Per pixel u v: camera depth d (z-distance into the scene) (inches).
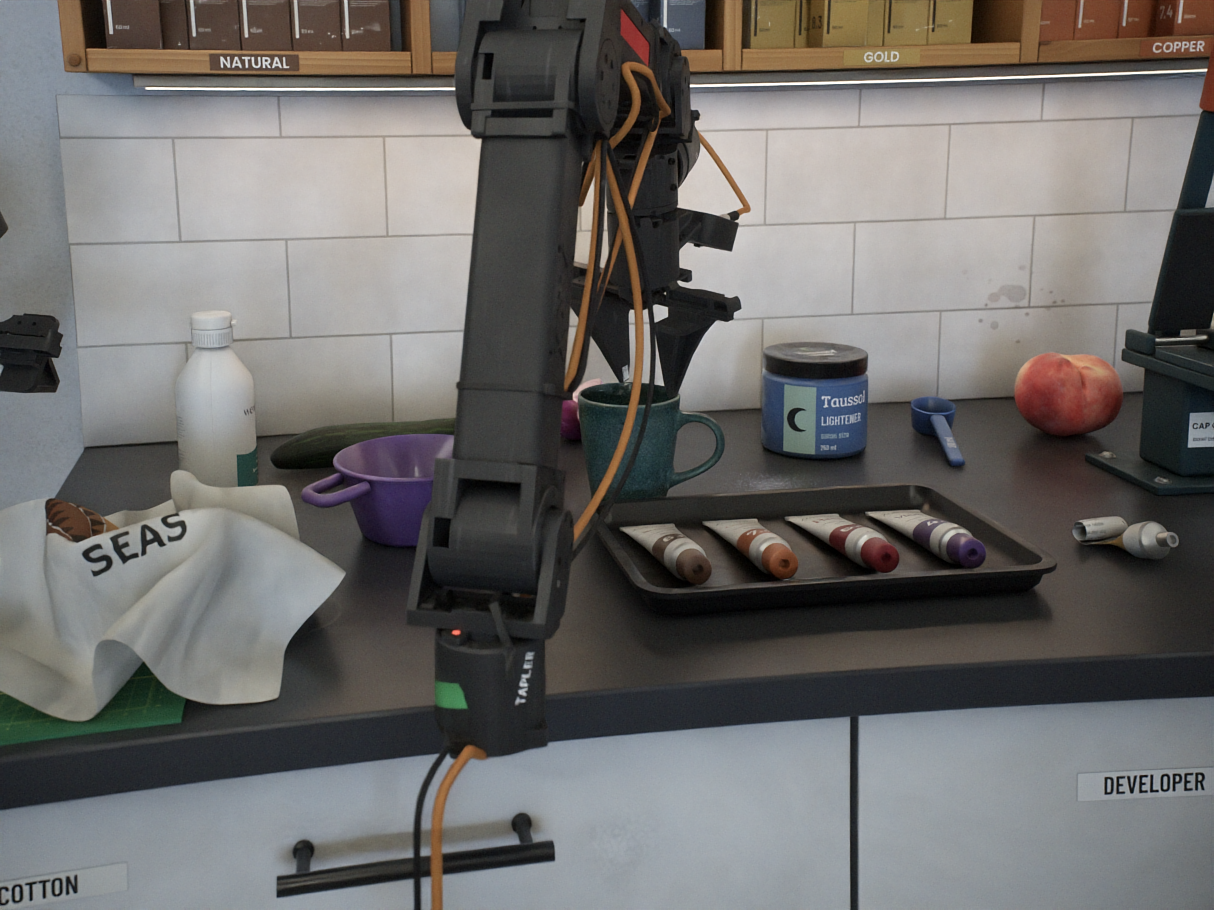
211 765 30.22
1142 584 38.37
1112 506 44.99
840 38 50.80
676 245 41.85
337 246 53.27
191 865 31.24
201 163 51.84
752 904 33.95
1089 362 52.92
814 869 34.09
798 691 32.47
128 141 51.26
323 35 49.24
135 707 31.13
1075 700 33.77
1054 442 52.51
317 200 52.82
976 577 36.63
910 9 52.97
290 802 31.41
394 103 52.70
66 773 29.69
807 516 42.36
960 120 56.93
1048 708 34.46
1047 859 35.15
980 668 33.20
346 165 52.79
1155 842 35.57
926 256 57.73
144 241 51.97
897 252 57.47
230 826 31.25
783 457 50.44
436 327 54.52
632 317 55.91
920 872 34.61
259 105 51.84
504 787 32.29
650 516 42.57
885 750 33.90
